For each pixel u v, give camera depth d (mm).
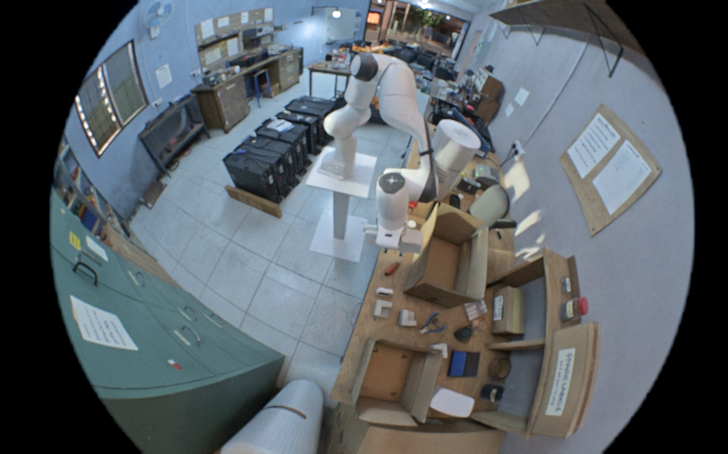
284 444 308
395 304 731
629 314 165
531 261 629
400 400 528
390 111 474
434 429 416
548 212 767
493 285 765
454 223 796
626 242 260
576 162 575
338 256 1676
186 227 1498
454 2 2913
